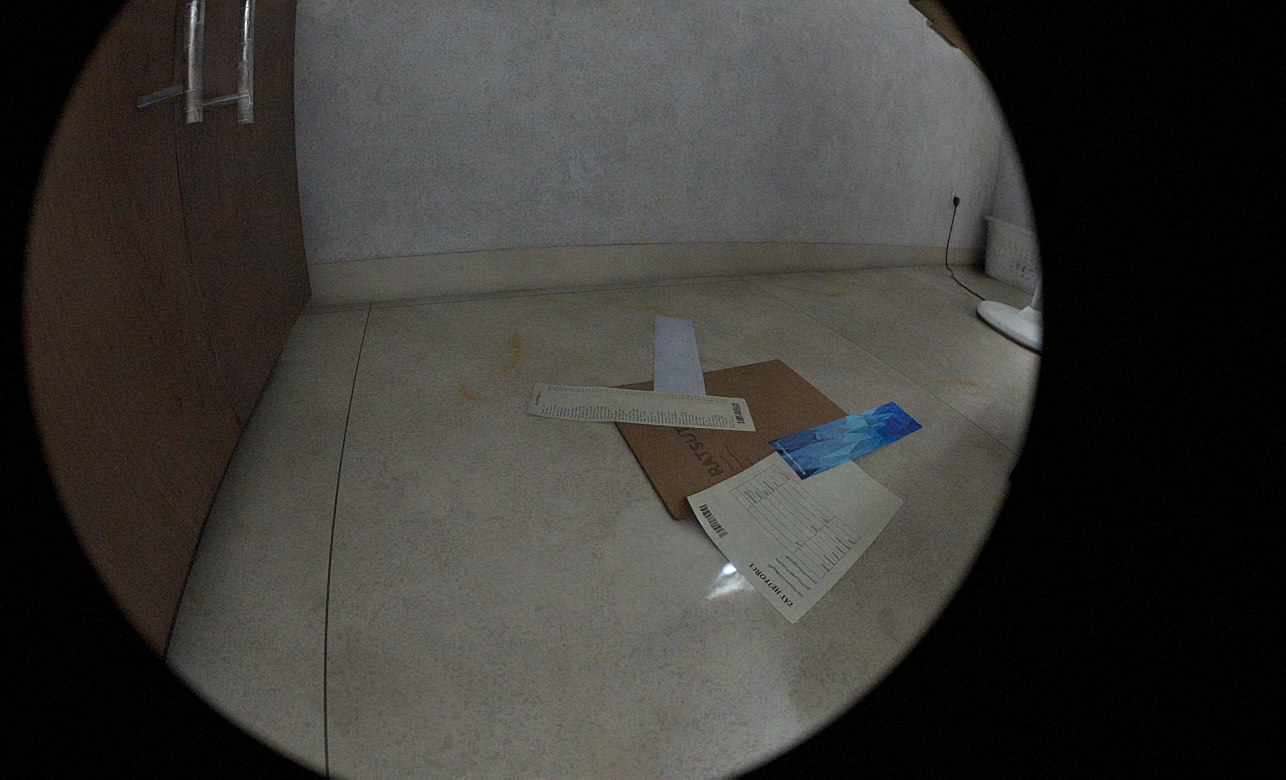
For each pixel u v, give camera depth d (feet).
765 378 1.698
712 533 0.981
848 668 0.531
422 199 2.342
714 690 0.577
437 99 2.142
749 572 0.852
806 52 2.512
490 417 1.503
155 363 0.582
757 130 2.680
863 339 2.060
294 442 1.290
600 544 0.991
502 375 1.767
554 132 2.376
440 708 0.567
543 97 2.278
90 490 0.340
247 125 1.032
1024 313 2.036
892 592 0.672
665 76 2.382
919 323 2.277
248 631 0.636
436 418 1.484
